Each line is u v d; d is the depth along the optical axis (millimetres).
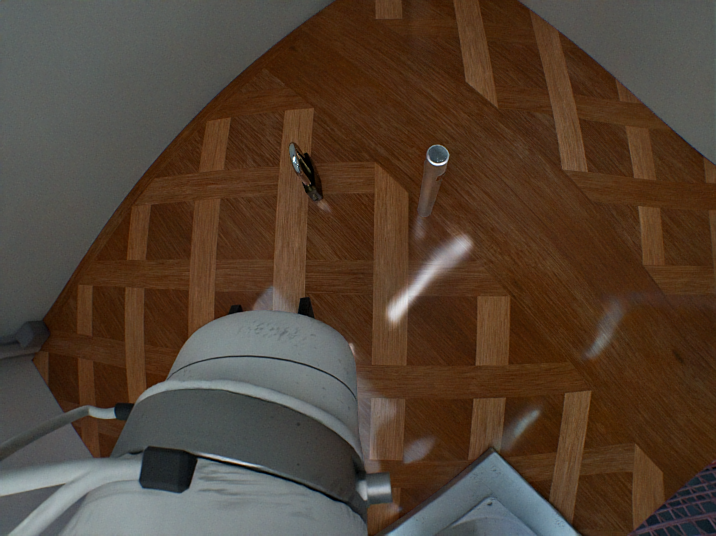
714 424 309
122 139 334
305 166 346
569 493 321
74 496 57
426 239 362
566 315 340
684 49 279
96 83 258
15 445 83
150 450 61
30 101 231
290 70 394
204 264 386
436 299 356
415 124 372
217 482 61
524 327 344
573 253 344
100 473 57
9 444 82
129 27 243
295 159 298
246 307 376
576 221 346
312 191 345
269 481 66
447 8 381
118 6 227
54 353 406
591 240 342
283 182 383
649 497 310
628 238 337
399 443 349
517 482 315
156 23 258
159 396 82
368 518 344
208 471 63
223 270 383
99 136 303
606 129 348
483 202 359
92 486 57
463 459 340
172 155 403
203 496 57
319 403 101
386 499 89
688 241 327
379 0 392
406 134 373
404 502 342
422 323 356
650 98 333
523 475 330
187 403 78
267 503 62
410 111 374
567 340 338
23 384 379
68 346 403
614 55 329
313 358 118
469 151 364
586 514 316
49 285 383
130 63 269
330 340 130
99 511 55
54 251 355
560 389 334
